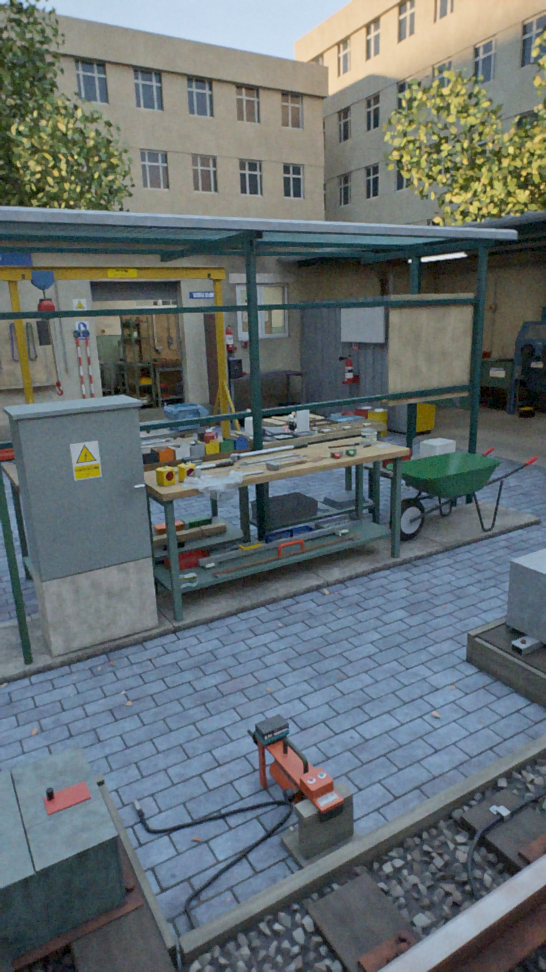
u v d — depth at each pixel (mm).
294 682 3072
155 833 2206
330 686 3030
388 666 3179
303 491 6307
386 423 8817
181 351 9873
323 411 10500
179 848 2140
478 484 4746
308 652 3342
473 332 5334
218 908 1919
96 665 3294
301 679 3095
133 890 1804
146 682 3118
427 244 7816
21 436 2955
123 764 2553
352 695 2949
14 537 5277
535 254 10034
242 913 1716
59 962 1709
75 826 1733
